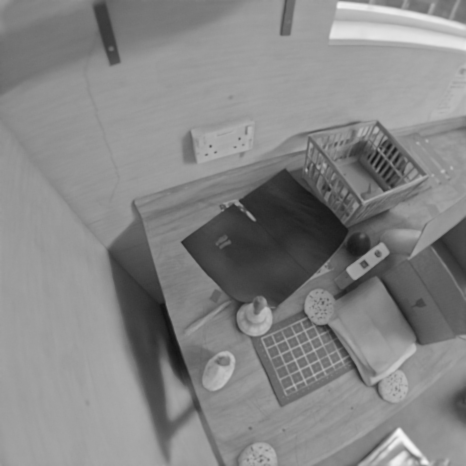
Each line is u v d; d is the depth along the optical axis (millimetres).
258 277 645
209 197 763
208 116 545
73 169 509
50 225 460
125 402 491
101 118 444
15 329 261
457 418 1111
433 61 607
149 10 318
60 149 455
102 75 376
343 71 558
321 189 784
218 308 600
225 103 532
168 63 408
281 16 397
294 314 601
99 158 518
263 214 732
